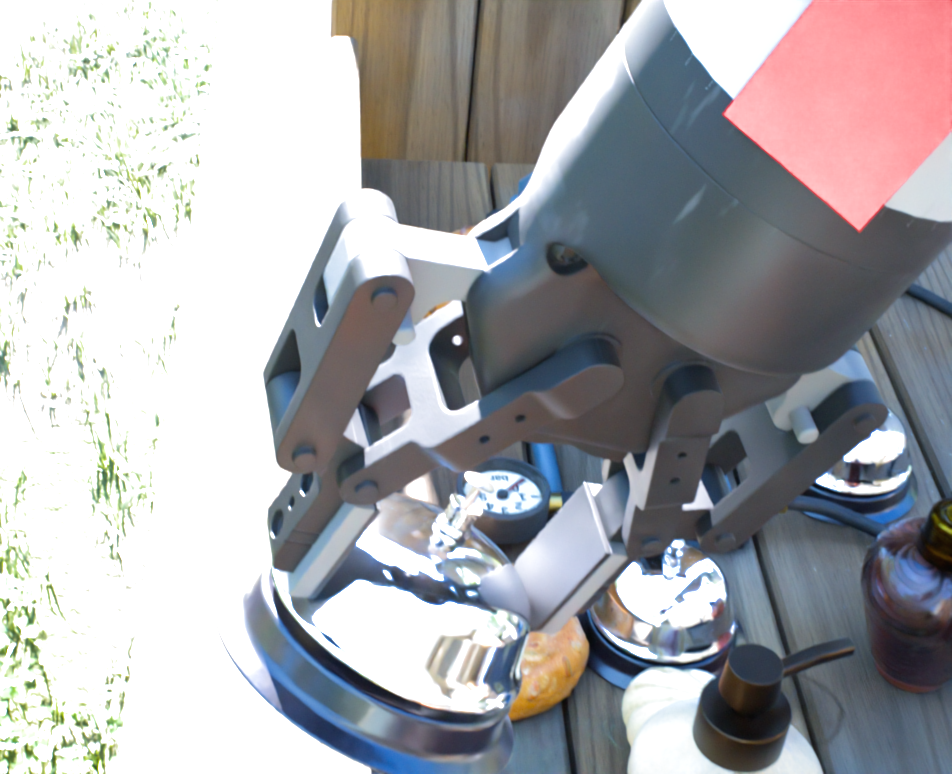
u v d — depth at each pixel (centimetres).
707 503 39.5
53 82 401.2
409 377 35.4
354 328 31.5
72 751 234.6
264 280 92.4
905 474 86.3
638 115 29.5
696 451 35.9
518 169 112.7
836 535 85.0
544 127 121.1
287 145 104.8
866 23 26.3
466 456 34.4
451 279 32.1
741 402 35.9
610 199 30.0
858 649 78.6
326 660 38.1
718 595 75.1
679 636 74.2
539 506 80.5
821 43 26.7
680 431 34.8
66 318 324.0
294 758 65.6
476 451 34.3
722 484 40.1
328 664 38.0
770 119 27.6
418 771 38.2
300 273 93.3
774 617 80.2
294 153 104.1
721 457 40.4
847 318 30.4
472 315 32.6
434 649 37.9
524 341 33.0
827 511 83.8
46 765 235.0
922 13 25.8
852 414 36.9
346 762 59.4
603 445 36.1
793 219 28.5
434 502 84.6
